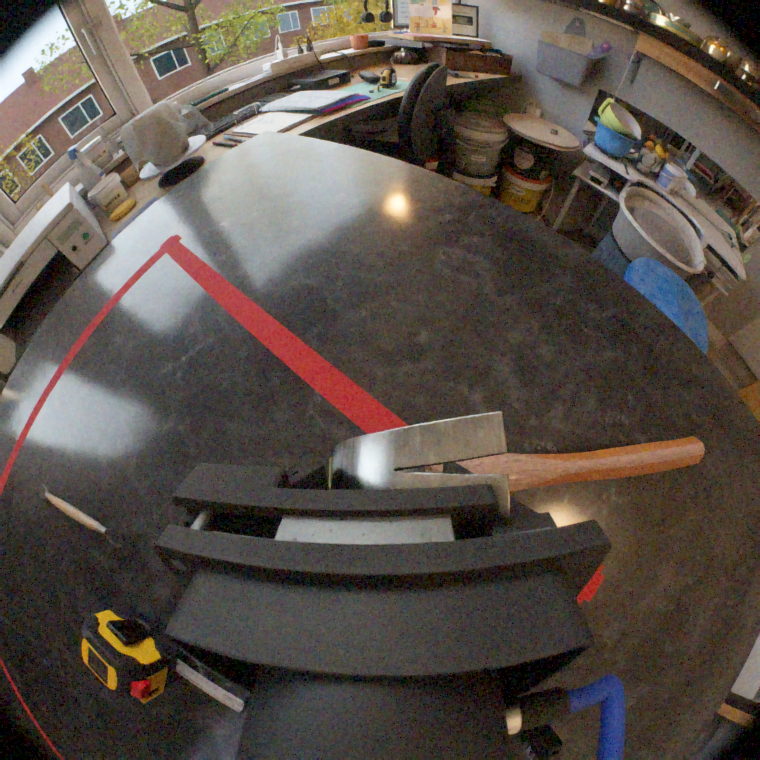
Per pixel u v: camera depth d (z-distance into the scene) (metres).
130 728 0.103
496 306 0.251
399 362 0.235
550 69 0.693
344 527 0.061
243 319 0.260
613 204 1.113
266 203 0.328
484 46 0.759
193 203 0.354
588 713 0.113
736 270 0.608
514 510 0.087
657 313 0.244
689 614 0.129
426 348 0.238
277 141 0.411
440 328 0.245
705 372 0.215
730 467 0.174
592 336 0.236
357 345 0.243
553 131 0.875
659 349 0.228
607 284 0.258
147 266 0.308
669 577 0.150
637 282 0.602
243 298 0.269
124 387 0.243
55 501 0.188
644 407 0.208
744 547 0.137
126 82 0.384
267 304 0.264
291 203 0.323
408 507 0.062
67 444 0.223
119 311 0.284
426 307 0.253
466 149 1.057
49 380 0.258
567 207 1.167
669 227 0.719
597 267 0.267
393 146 0.923
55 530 0.187
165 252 0.314
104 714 0.103
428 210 0.302
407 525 0.060
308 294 0.265
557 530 0.050
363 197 0.317
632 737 0.084
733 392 0.202
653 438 0.198
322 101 0.578
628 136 0.675
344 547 0.053
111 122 0.464
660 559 0.158
